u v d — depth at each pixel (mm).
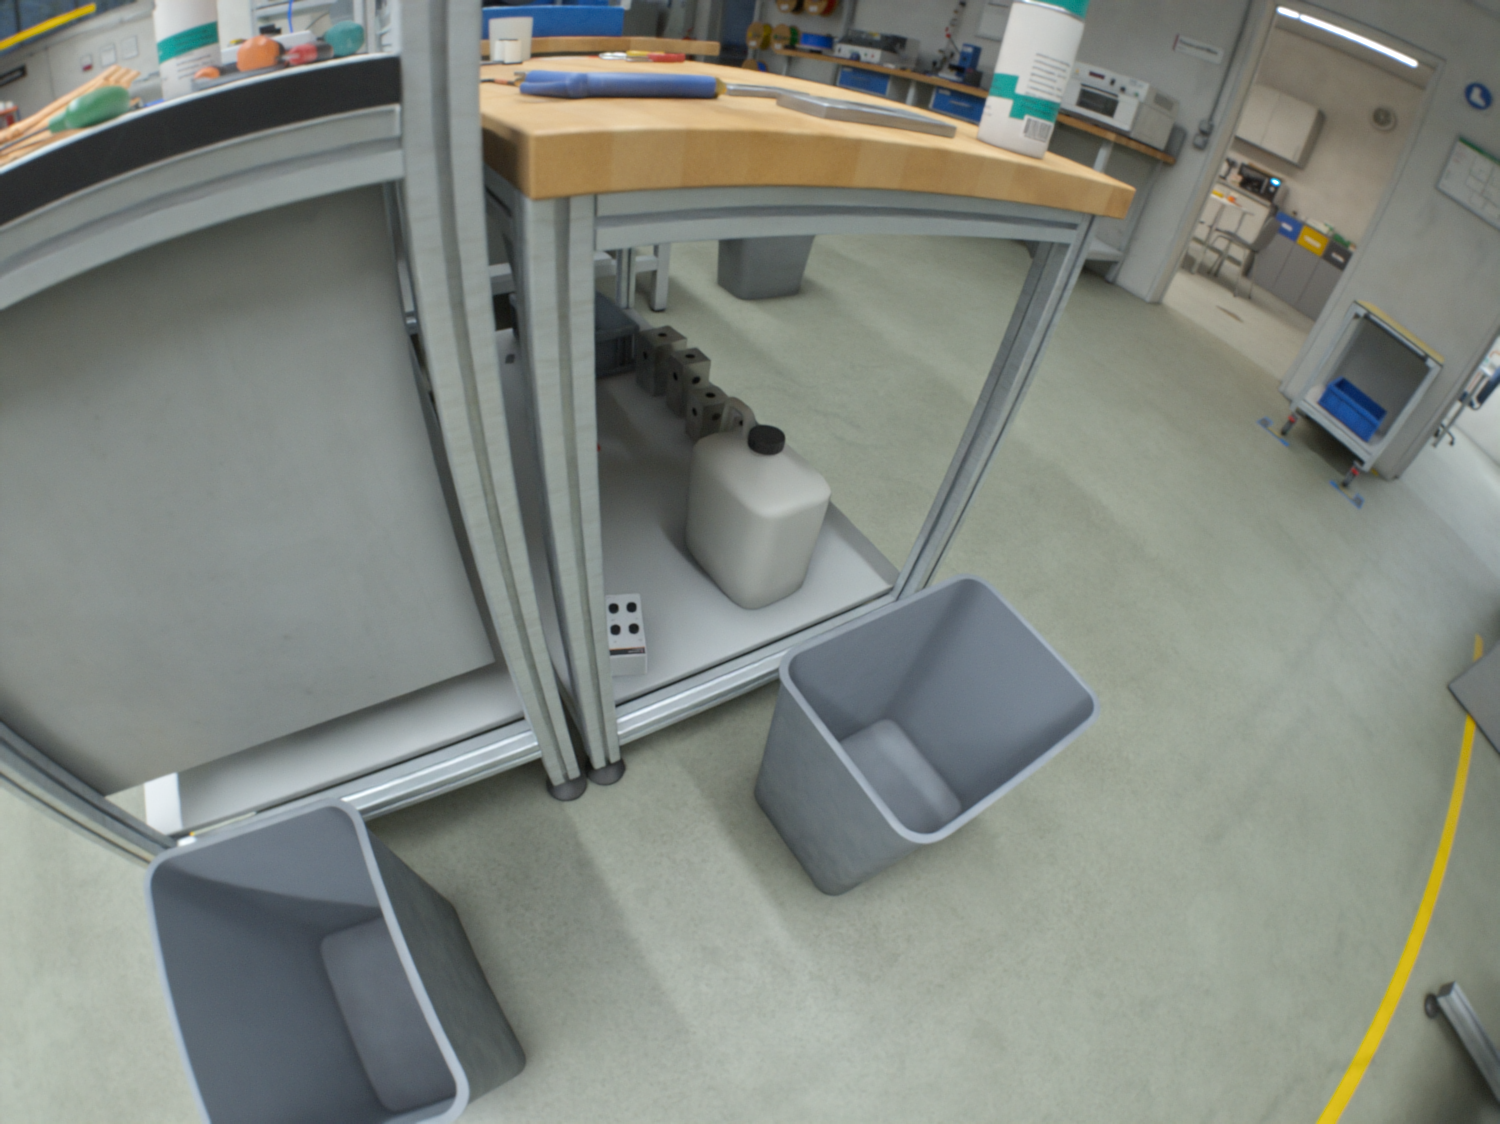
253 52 291
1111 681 1125
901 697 962
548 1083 574
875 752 971
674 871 805
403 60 198
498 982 657
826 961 736
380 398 363
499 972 666
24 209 125
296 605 432
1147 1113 560
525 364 390
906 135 387
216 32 314
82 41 3310
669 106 355
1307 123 3653
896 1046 655
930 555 907
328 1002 557
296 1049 427
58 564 274
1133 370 2240
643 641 819
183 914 389
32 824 577
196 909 414
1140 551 1420
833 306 2142
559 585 536
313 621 453
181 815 524
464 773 666
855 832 623
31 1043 341
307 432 347
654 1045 632
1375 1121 448
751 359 1782
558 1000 655
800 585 969
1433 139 1299
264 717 488
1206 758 1013
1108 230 3077
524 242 311
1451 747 1063
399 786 635
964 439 776
